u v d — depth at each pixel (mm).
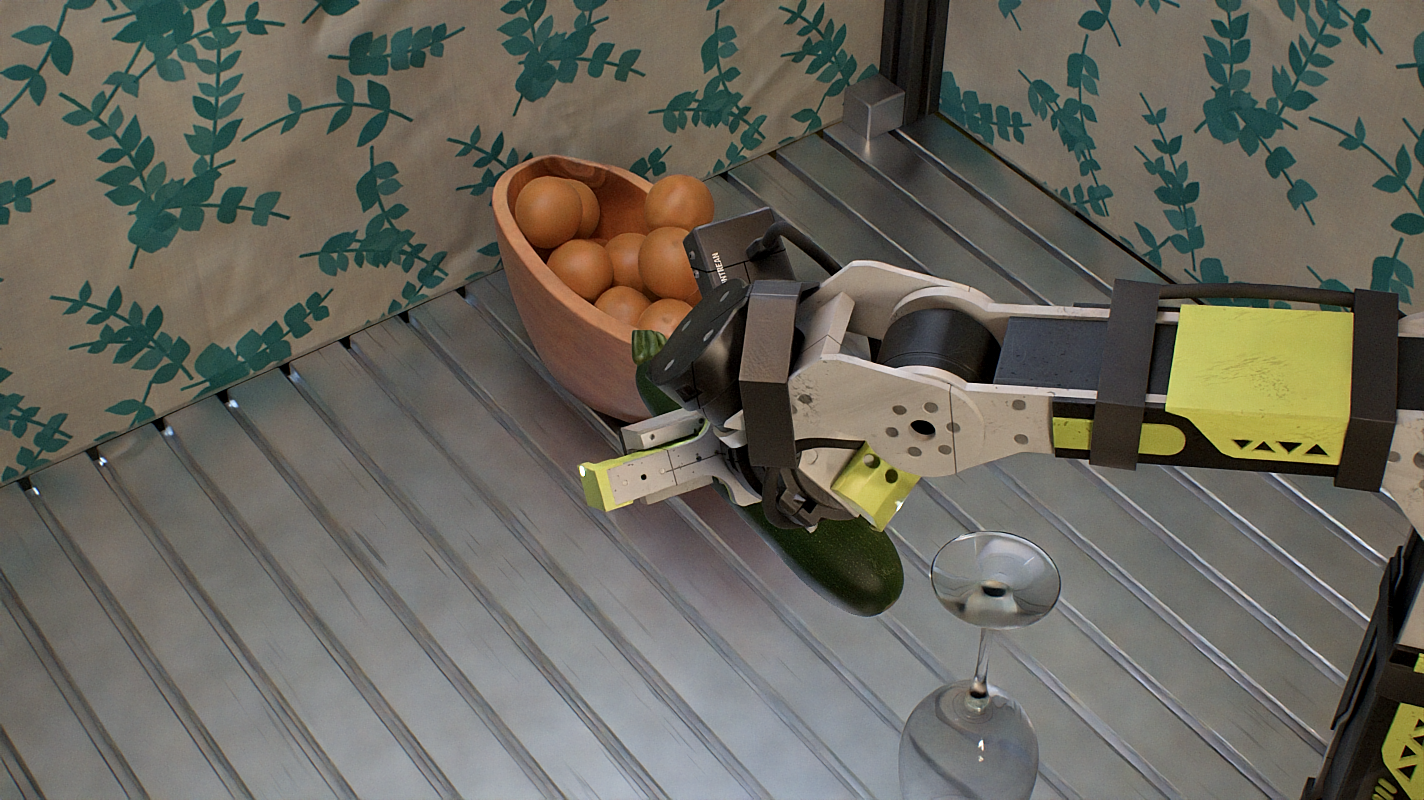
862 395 903
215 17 1368
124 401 1502
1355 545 1461
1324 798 1060
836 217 1717
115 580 1413
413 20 1469
